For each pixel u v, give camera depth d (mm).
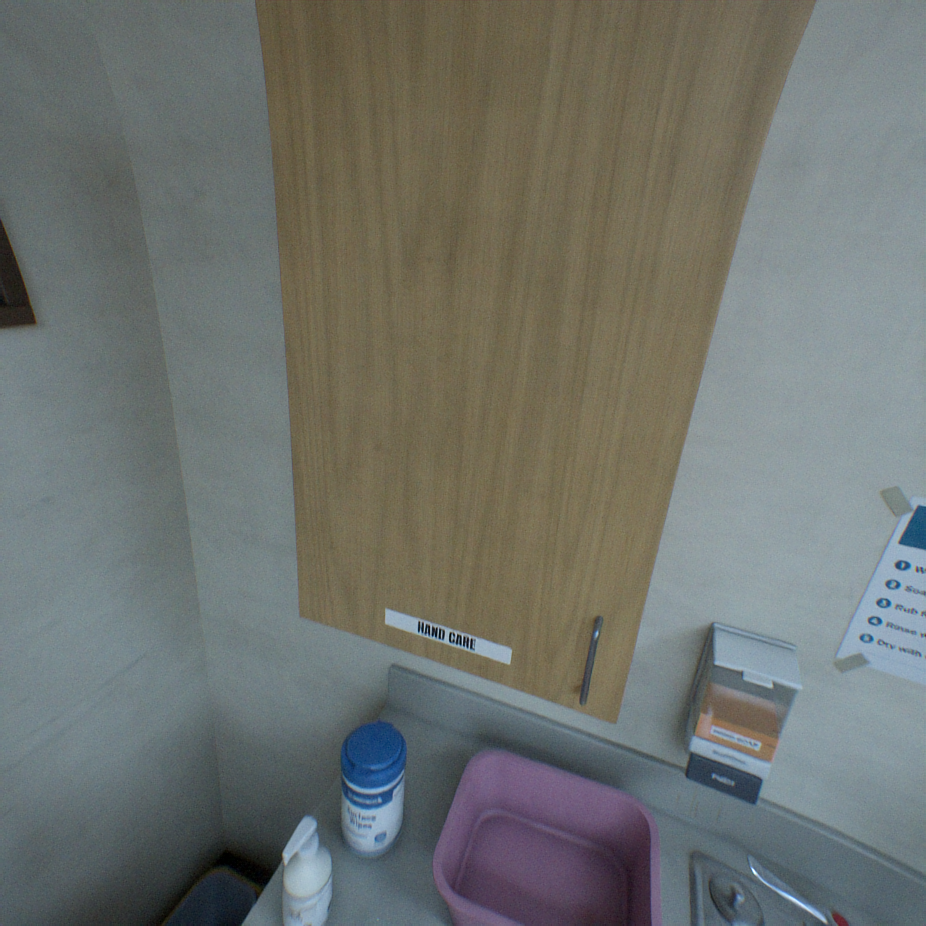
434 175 568
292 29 569
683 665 1046
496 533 692
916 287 743
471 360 623
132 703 1341
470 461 669
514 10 500
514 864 1037
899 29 686
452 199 570
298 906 893
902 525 841
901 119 702
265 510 1272
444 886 889
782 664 913
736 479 896
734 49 461
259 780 1650
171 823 1571
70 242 1001
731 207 494
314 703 1449
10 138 922
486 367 620
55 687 1158
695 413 882
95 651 1217
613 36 483
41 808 1215
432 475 694
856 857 1042
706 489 917
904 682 923
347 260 632
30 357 979
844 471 841
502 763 1094
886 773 988
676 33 469
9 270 912
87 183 1012
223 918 1615
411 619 789
